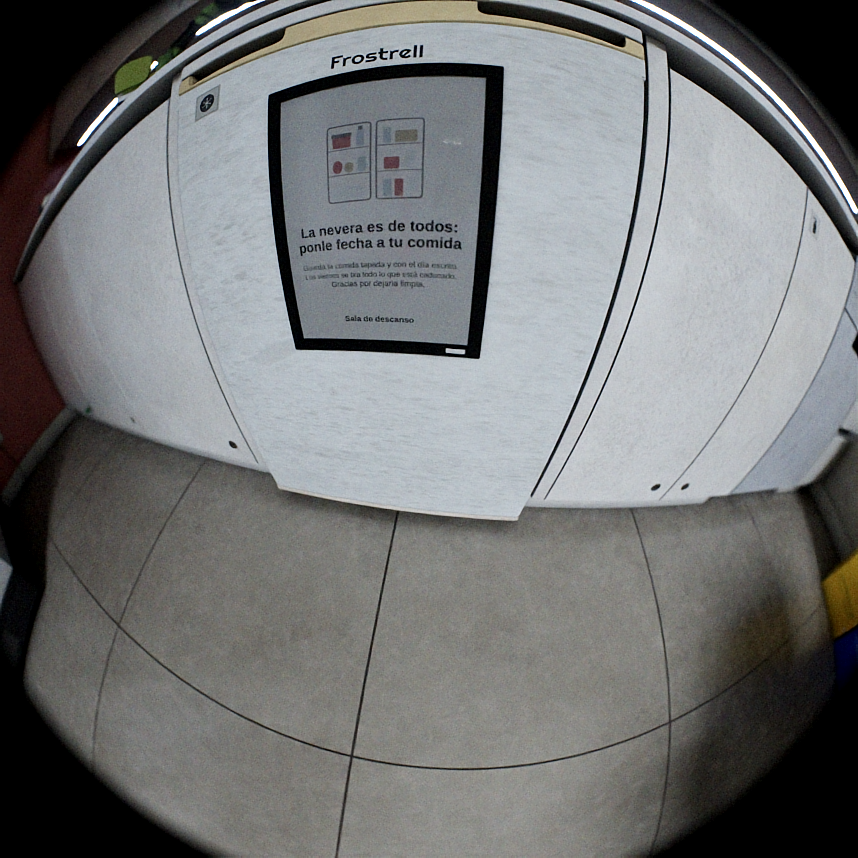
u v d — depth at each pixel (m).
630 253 0.229
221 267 0.266
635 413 0.365
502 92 0.135
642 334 0.286
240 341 0.338
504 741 0.238
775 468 0.408
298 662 0.331
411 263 0.262
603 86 0.107
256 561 0.470
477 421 0.391
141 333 0.347
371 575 0.485
